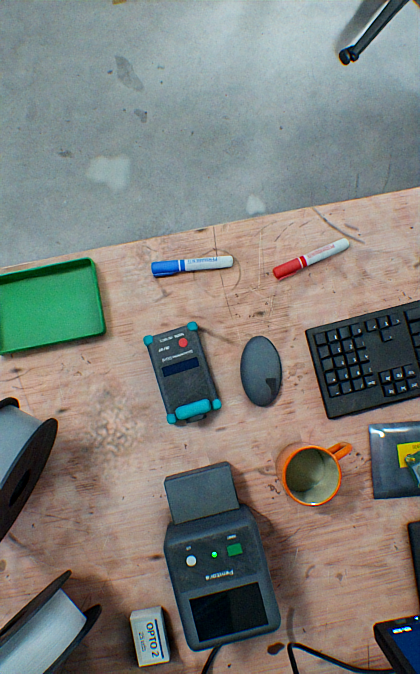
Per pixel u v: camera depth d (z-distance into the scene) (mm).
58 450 883
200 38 1863
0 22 1868
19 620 725
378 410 891
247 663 849
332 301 909
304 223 923
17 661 683
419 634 633
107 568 864
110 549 867
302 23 1871
